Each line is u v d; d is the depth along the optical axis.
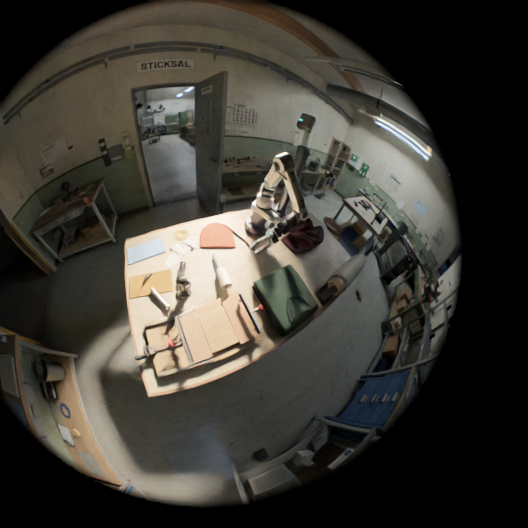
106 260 1.822
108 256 1.868
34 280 1.441
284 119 1.904
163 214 2.455
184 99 7.680
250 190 2.740
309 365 1.019
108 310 1.386
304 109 1.717
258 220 0.839
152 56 0.637
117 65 0.564
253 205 0.795
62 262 1.734
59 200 1.412
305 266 0.768
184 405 0.847
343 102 1.395
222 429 0.676
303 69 0.907
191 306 0.629
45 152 0.904
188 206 2.604
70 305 1.336
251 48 0.686
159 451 0.436
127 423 0.613
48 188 1.303
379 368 0.541
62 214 1.224
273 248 0.850
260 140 2.213
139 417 0.694
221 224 0.959
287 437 0.497
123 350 1.134
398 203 1.555
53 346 0.925
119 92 0.918
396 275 1.224
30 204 1.085
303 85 1.187
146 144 7.108
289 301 0.580
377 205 2.129
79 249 1.756
